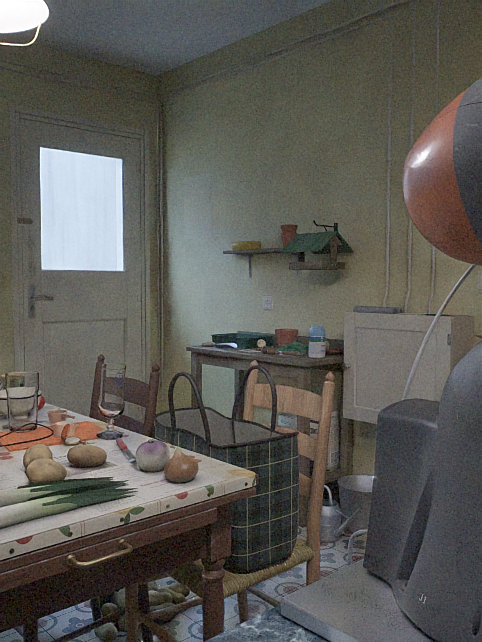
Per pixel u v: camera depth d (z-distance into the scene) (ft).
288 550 5.129
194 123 13.232
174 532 3.805
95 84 13.176
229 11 10.813
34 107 12.333
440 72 8.980
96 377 6.804
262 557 4.954
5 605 3.362
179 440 5.375
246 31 11.678
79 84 12.834
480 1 8.500
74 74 12.855
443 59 8.938
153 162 14.213
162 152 14.134
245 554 4.854
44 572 3.259
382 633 1.572
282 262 11.470
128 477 4.155
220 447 4.922
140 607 6.062
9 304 12.183
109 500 3.700
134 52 12.756
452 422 1.630
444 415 1.681
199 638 6.646
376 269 9.935
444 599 1.535
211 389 13.158
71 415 5.630
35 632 5.199
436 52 8.910
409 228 9.348
